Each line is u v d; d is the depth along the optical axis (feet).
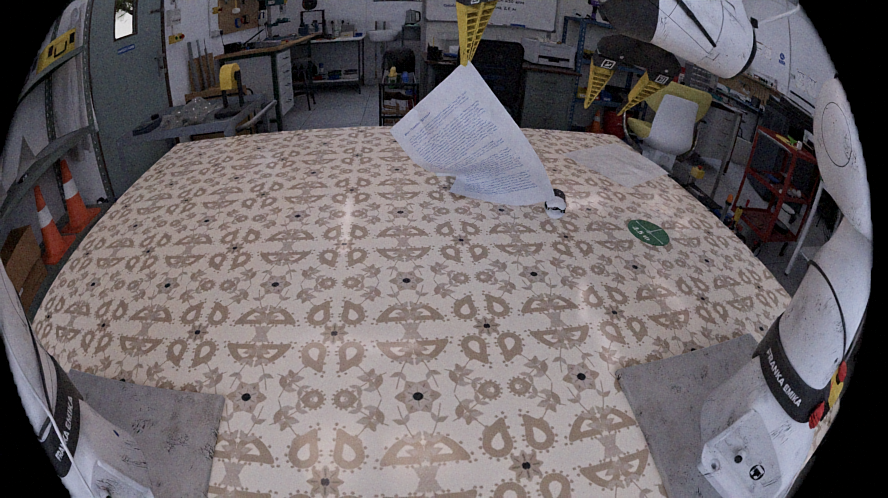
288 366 1.262
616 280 1.729
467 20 1.676
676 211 2.382
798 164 7.804
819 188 4.560
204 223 2.009
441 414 1.146
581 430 1.086
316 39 13.722
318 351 1.331
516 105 9.466
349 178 2.517
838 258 0.533
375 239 1.937
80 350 1.116
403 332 1.434
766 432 0.678
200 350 1.268
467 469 0.987
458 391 1.222
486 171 2.370
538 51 8.589
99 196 4.905
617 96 9.703
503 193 2.350
